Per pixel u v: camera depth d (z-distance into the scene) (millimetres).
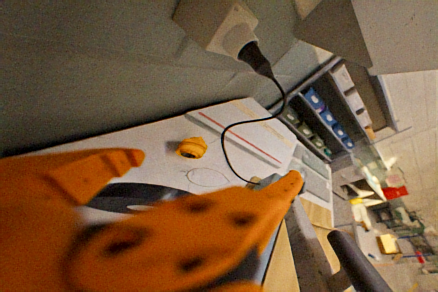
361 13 266
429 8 139
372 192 2750
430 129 2125
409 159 2718
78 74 122
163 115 272
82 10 93
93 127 185
